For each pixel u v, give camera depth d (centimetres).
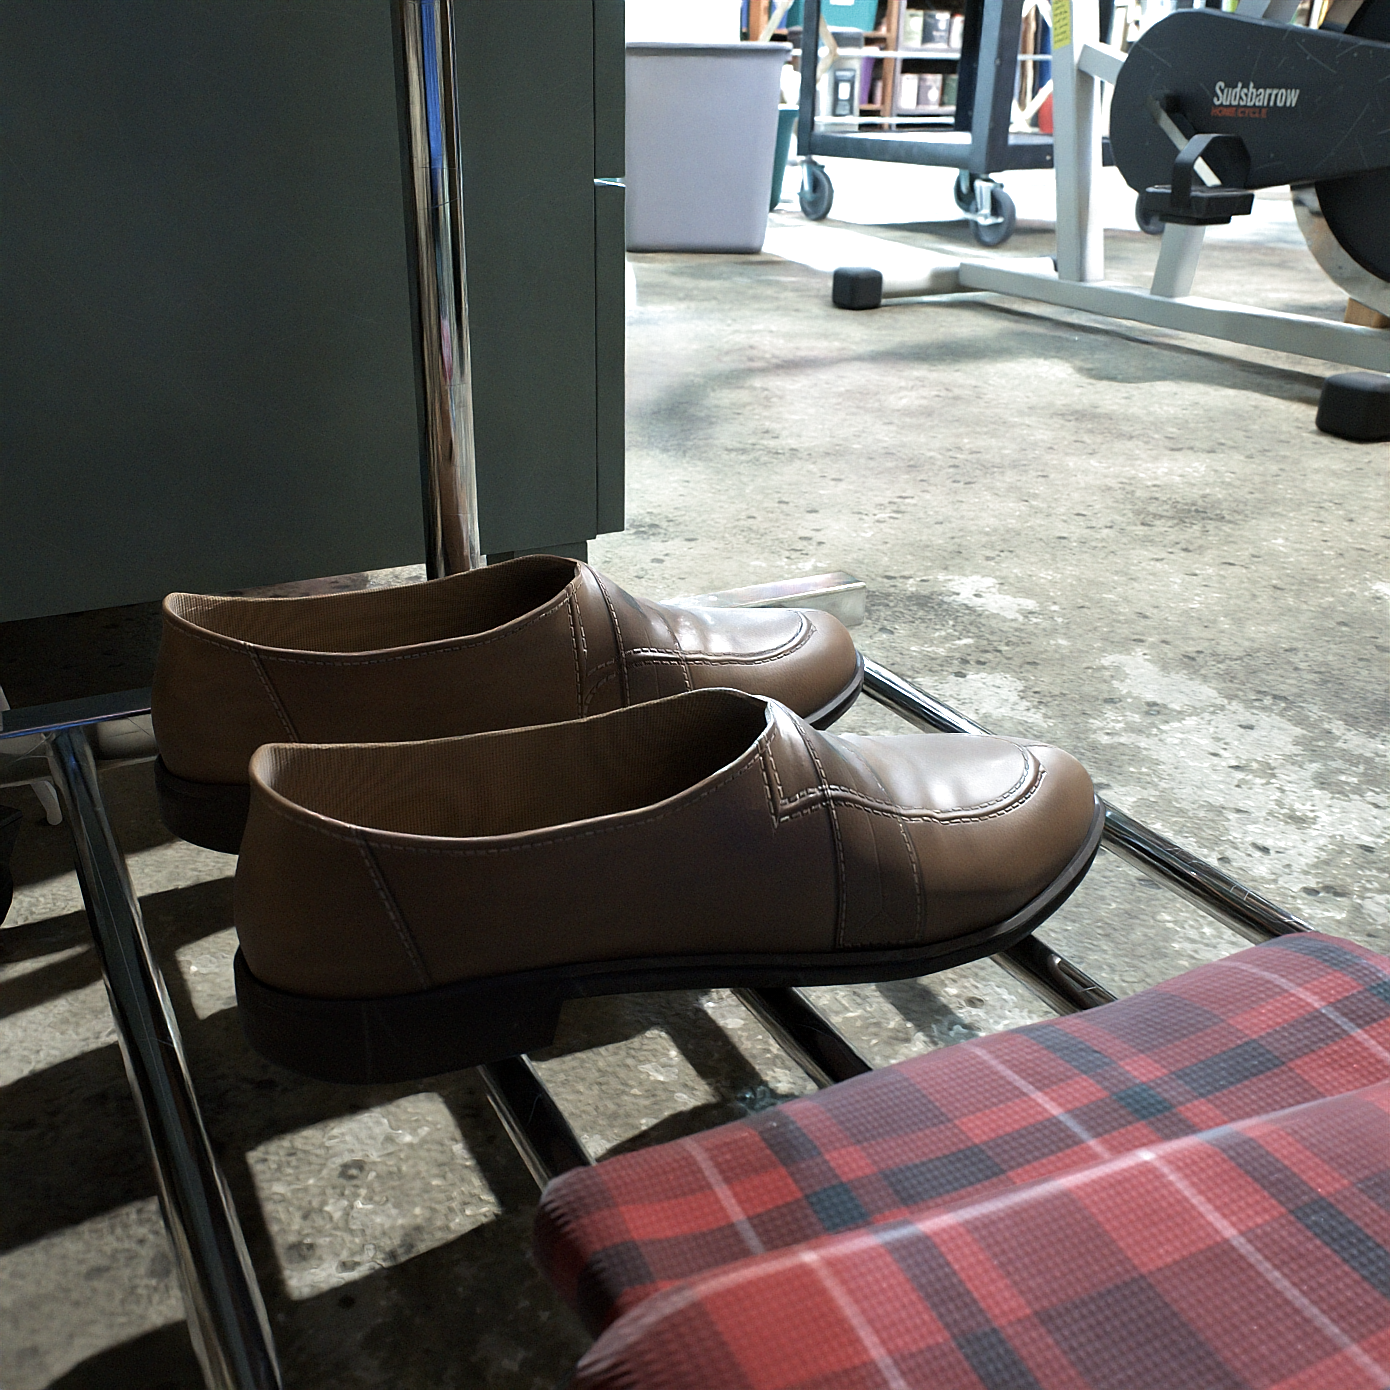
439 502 60.2
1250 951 34.3
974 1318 22.3
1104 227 337.9
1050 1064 30.1
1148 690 83.9
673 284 237.9
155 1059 38.0
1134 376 171.7
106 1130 47.9
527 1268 42.7
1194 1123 28.2
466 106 64.8
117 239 60.0
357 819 40.5
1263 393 163.4
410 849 34.8
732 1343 20.9
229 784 46.6
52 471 62.2
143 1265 42.7
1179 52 172.5
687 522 113.3
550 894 36.7
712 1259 24.3
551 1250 24.4
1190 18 170.3
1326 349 166.8
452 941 36.0
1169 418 150.9
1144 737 77.9
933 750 46.5
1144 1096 28.9
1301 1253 24.3
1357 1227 24.9
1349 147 154.9
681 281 241.5
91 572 64.6
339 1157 46.9
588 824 36.6
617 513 76.9
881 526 113.3
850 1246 23.2
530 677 50.5
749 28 655.2
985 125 287.7
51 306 59.8
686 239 274.8
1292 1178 25.9
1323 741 77.9
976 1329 22.1
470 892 35.7
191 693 45.2
